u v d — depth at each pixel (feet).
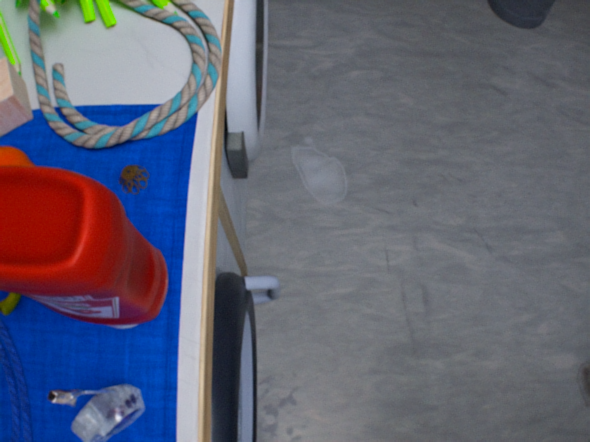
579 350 4.001
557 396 3.892
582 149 4.534
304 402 3.887
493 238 4.273
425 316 4.085
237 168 2.869
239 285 2.313
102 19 1.363
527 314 4.091
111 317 0.937
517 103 4.651
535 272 4.193
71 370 1.091
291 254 4.213
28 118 1.251
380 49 4.778
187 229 1.193
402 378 3.945
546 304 4.115
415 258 4.217
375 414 3.865
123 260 0.715
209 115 1.276
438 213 4.328
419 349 4.010
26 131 1.256
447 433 3.820
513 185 4.412
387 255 4.221
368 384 3.931
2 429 1.042
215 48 1.291
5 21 1.370
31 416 1.056
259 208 4.318
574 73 4.781
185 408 1.080
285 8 4.900
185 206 1.203
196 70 1.272
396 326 4.061
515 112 4.622
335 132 4.520
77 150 1.241
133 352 1.107
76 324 1.121
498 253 4.237
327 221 4.295
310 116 4.561
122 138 1.191
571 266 4.210
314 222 4.291
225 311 2.071
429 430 3.828
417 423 3.845
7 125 1.227
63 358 1.098
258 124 3.385
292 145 4.480
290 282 4.150
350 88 4.648
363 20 4.873
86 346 1.107
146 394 1.082
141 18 1.362
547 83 4.730
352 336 4.036
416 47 4.795
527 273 4.190
